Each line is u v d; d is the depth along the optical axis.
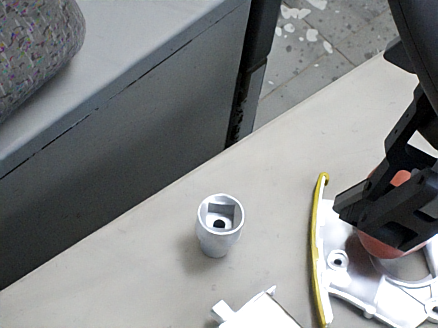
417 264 0.851
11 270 1.010
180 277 0.829
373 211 0.553
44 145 0.896
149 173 1.088
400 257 0.852
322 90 0.919
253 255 0.843
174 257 0.836
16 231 0.966
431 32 0.429
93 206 1.045
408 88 0.926
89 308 0.812
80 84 0.897
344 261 0.837
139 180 1.082
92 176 1.001
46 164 0.924
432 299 0.829
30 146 0.880
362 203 0.585
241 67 1.103
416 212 0.535
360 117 0.909
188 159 1.135
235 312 0.820
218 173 0.873
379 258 0.851
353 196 0.590
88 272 0.825
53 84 0.895
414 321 0.823
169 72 0.974
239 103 1.143
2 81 0.820
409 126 0.549
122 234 0.842
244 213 0.859
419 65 0.436
